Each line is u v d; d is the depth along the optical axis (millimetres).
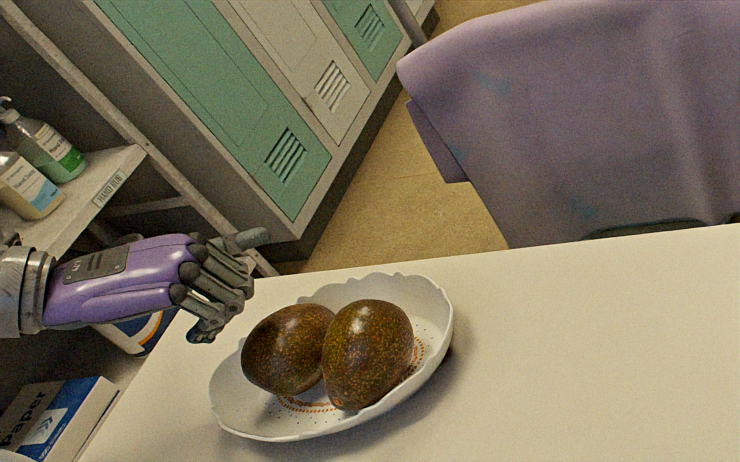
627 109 1003
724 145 1025
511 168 1066
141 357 1846
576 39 942
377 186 2289
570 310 706
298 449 687
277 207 2006
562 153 1058
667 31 919
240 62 1945
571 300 714
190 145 1849
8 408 1699
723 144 1024
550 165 1071
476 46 957
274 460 686
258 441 707
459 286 770
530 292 736
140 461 733
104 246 2064
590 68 968
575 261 747
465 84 1000
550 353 678
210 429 735
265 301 843
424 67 978
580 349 671
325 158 2195
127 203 2035
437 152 1110
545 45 951
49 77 1743
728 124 1001
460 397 674
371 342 643
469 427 649
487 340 710
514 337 703
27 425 1643
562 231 1129
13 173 1576
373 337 644
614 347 662
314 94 2182
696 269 696
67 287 574
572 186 1098
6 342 1845
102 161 1745
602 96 993
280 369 671
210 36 1868
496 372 681
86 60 1694
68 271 583
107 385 1695
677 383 619
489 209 1143
